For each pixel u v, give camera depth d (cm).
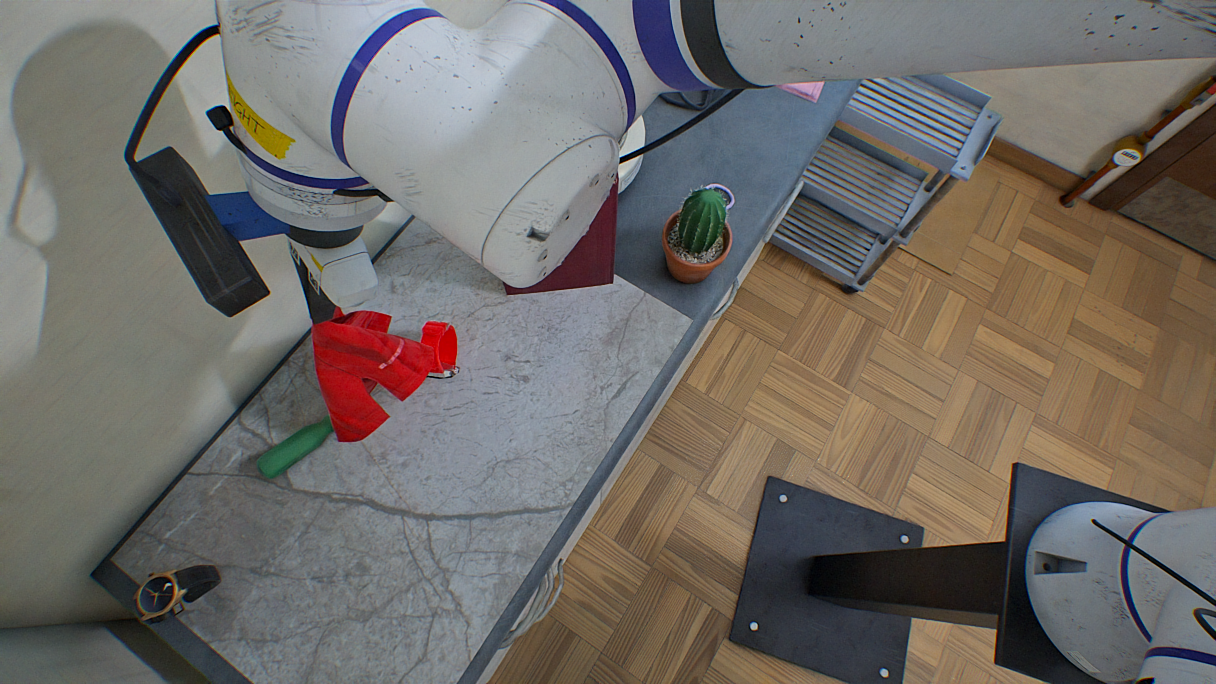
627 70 32.4
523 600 67.6
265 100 31.6
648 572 152.8
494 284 81.0
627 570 152.7
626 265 82.8
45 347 49.2
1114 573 59.0
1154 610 54.4
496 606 66.6
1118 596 58.2
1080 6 18.8
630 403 75.5
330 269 43.3
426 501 70.5
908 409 169.9
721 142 90.8
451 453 72.7
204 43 47.5
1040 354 177.0
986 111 131.7
